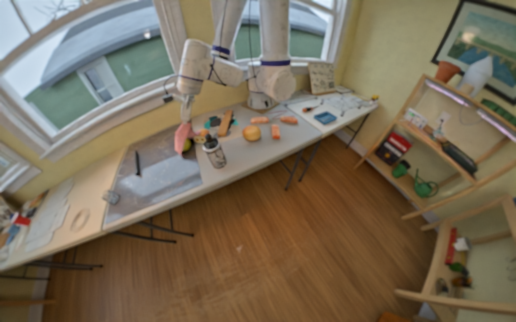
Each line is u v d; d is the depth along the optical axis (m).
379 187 1.066
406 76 0.634
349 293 0.492
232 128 0.651
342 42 0.856
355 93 1.154
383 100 0.932
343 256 0.691
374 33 0.685
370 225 0.816
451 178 0.444
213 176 0.445
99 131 0.438
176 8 0.317
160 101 0.581
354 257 0.667
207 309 0.479
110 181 0.406
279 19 0.316
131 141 0.618
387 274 0.501
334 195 1.075
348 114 0.769
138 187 0.395
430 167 0.643
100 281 0.398
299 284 0.602
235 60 0.708
